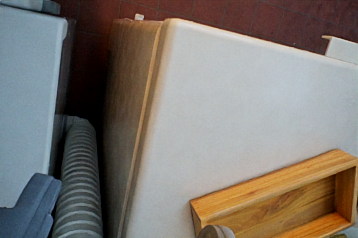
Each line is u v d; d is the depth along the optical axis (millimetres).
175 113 414
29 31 323
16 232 79
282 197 523
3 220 81
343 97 509
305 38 1453
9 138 352
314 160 516
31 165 371
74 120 990
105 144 843
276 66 443
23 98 343
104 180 775
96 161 819
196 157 449
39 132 361
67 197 632
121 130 618
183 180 455
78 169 725
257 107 456
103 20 1126
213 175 471
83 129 938
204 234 131
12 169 365
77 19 1096
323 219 566
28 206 90
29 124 355
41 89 346
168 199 458
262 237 539
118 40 839
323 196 559
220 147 458
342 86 500
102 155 879
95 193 676
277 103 466
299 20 1409
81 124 963
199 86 412
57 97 408
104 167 805
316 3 1409
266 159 497
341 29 1507
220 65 412
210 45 398
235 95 436
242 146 471
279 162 509
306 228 552
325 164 500
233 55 414
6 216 83
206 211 436
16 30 319
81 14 1095
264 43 427
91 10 1101
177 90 403
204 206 447
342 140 543
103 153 862
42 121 358
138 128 473
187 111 419
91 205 617
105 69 1103
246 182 488
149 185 438
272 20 1362
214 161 463
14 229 80
